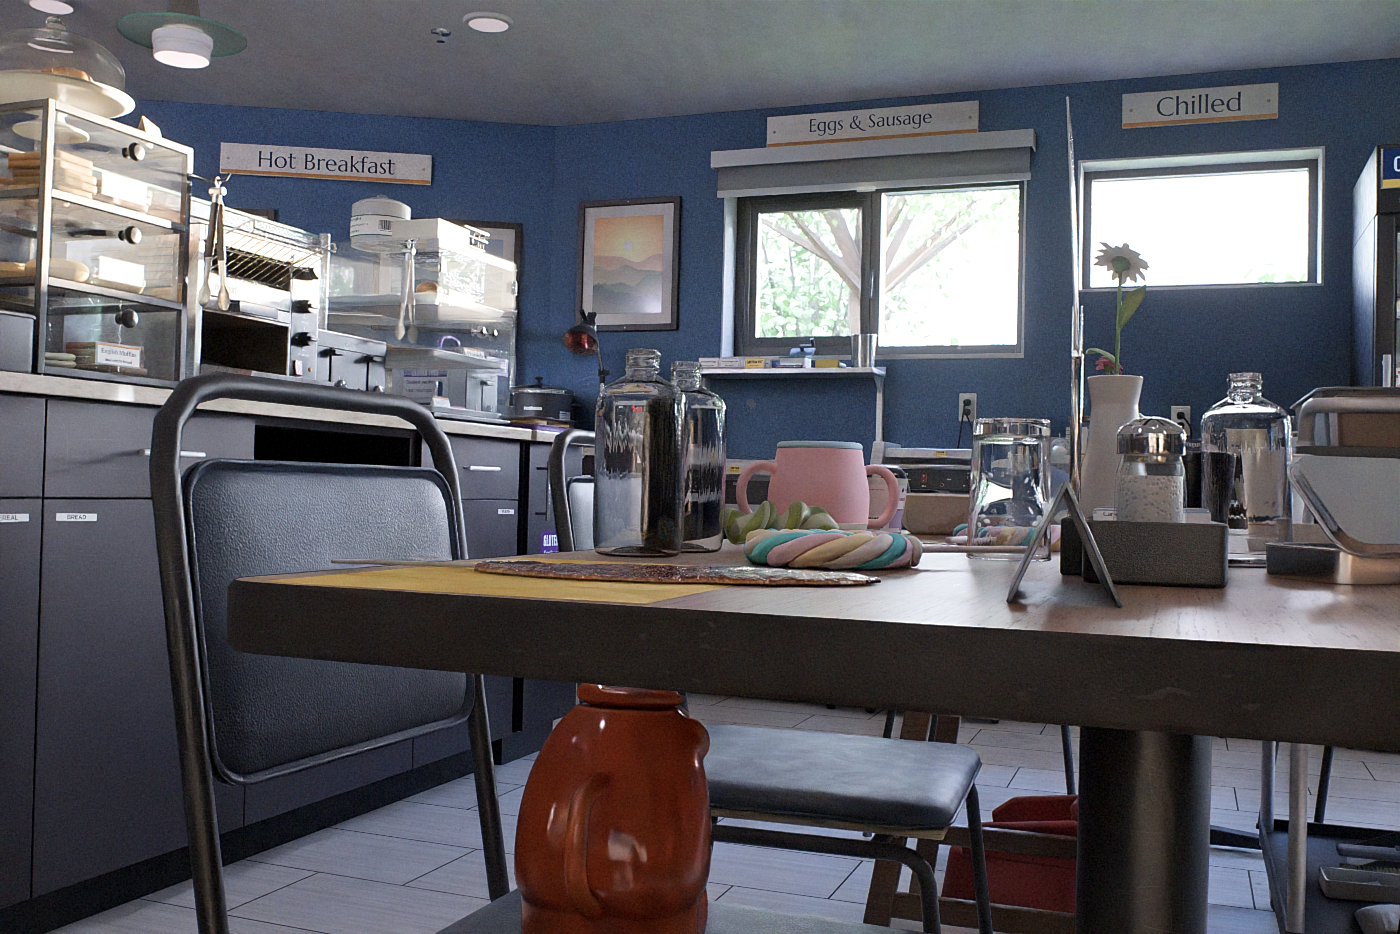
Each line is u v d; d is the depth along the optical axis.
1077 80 5.132
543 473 3.715
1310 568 0.749
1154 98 5.032
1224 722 0.412
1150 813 0.740
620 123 5.877
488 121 5.944
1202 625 0.471
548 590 0.552
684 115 5.766
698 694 5.024
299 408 2.648
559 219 5.975
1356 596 0.642
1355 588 0.705
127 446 2.249
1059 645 0.431
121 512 2.239
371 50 4.996
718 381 5.673
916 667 0.448
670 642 0.481
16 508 2.034
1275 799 3.461
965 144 5.219
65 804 2.132
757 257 5.786
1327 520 0.736
